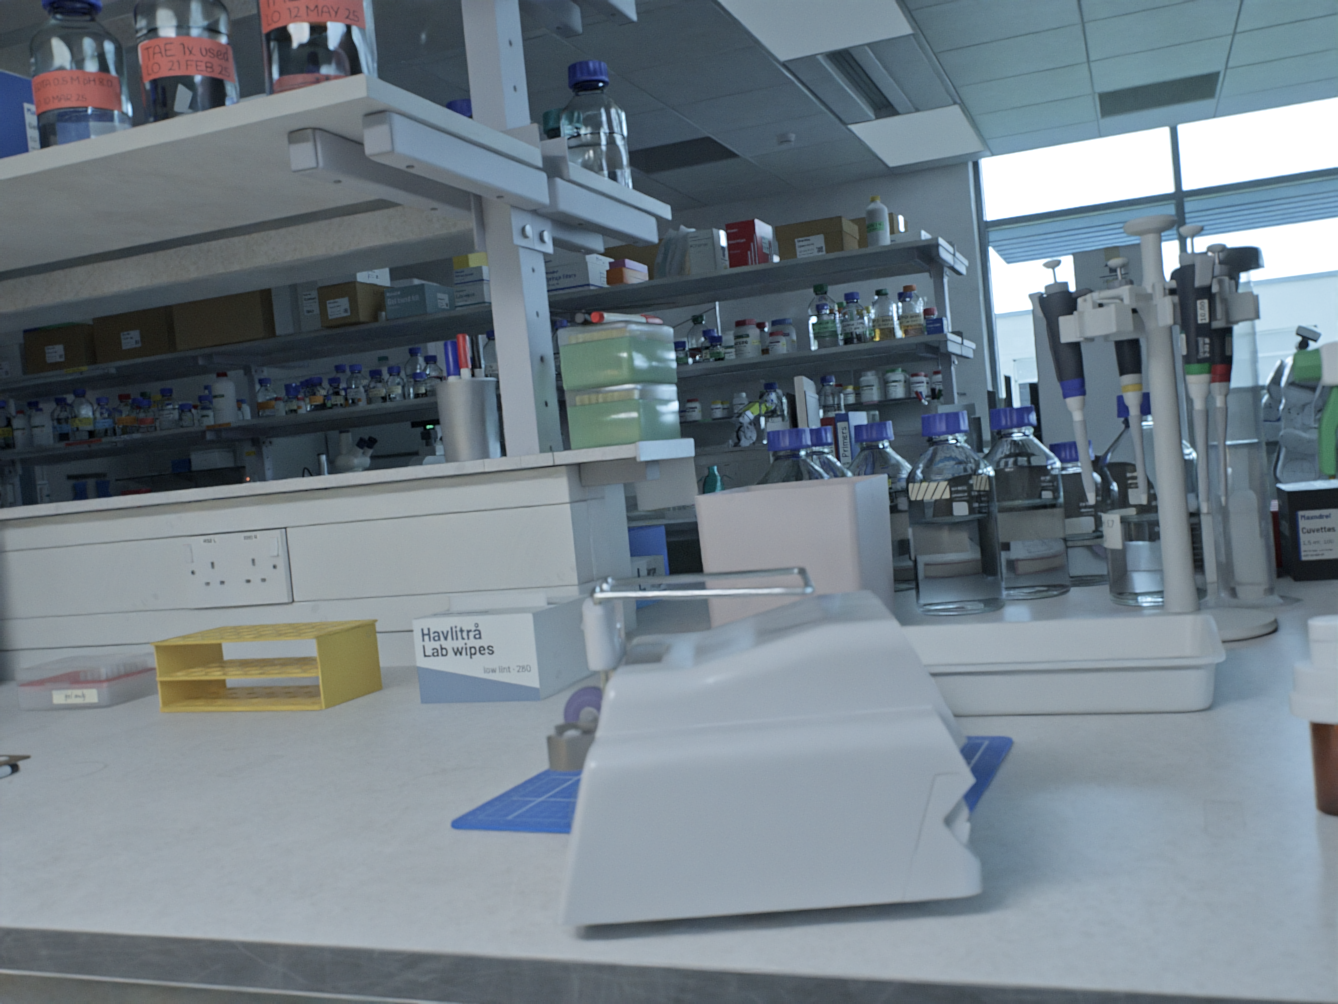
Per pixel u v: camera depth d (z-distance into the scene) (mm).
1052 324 1199
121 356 5357
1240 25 5329
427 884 649
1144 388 3982
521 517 1371
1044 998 465
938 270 4446
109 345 5377
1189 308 1067
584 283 4553
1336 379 681
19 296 1653
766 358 4348
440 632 1169
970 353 4694
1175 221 1143
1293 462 5237
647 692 570
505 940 561
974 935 516
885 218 4197
